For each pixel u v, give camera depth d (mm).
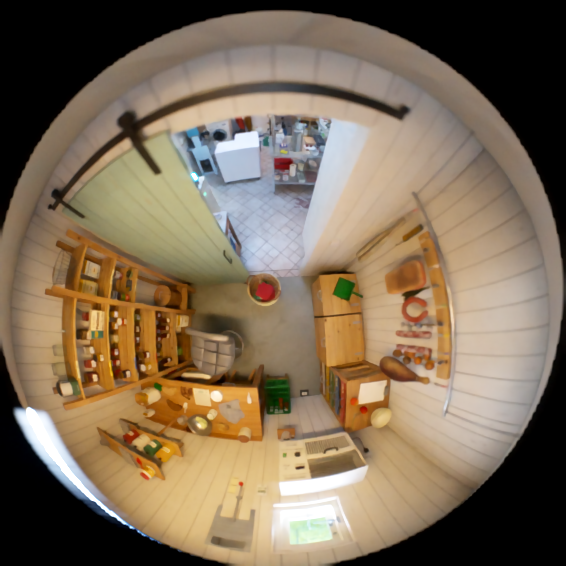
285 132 2988
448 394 323
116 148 212
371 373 1208
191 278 1836
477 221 313
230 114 275
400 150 356
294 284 2269
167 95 130
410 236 617
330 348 1516
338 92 179
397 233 987
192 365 1847
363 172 525
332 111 269
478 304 368
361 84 140
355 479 414
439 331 605
